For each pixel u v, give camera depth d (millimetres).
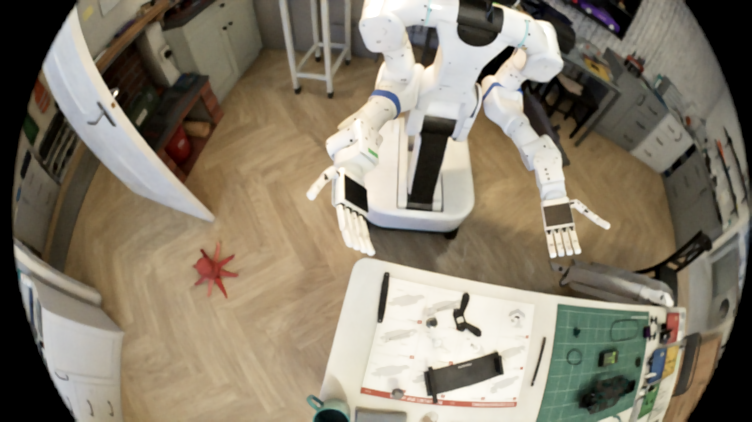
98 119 499
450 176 1235
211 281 1285
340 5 1633
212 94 1560
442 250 1487
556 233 557
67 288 718
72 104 489
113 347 898
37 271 386
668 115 1337
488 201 1635
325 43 1446
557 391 547
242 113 1803
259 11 1706
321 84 1958
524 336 620
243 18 1586
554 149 636
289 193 1561
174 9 1035
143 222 1394
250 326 1238
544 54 525
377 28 539
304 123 1783
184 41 1139
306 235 1467
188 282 1286
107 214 1374
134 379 939
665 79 1261
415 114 849
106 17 469
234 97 1874
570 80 1636
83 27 315
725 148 735
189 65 1338
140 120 1159
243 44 1754
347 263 1422
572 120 2087
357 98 1910
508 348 606
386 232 1507
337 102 1881
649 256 1563
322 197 1565
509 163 1774
